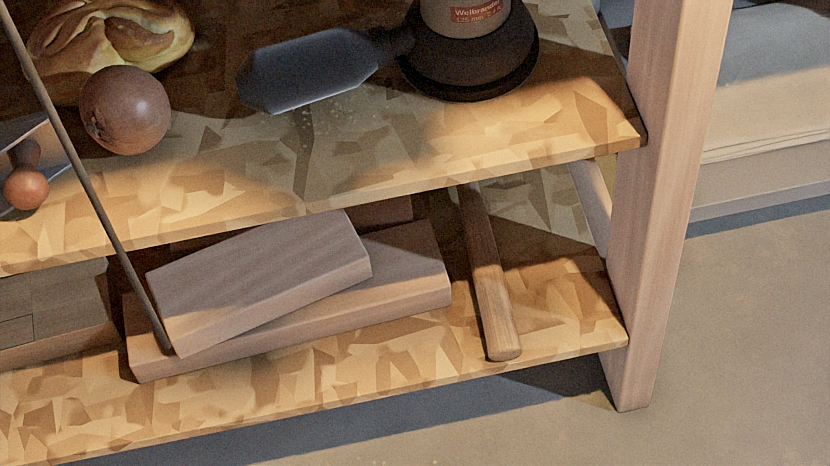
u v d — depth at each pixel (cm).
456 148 89.8
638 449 121.0
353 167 89.4
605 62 94.0
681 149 87.3
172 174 90.5
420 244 114.1
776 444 120.0
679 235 97.1
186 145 92.2
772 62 138.2
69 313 112.5
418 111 92.4
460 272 116.3
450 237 119.0
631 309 107.1
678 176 90.1
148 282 109.4
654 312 107.0
